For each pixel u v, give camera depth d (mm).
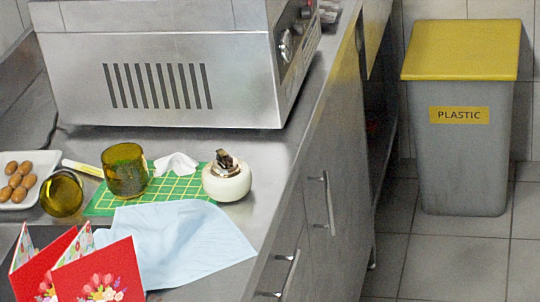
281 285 1866
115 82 1955
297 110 2006
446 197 3092
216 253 1650
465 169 3012
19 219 1812
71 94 1997
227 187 1740
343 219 2426
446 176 3045
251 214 1731
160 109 1964
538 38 3075
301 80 2052
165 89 1934
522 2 3023
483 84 2823
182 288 1588
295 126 1956
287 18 1922
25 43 2236
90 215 1793
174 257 1649
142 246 1658
